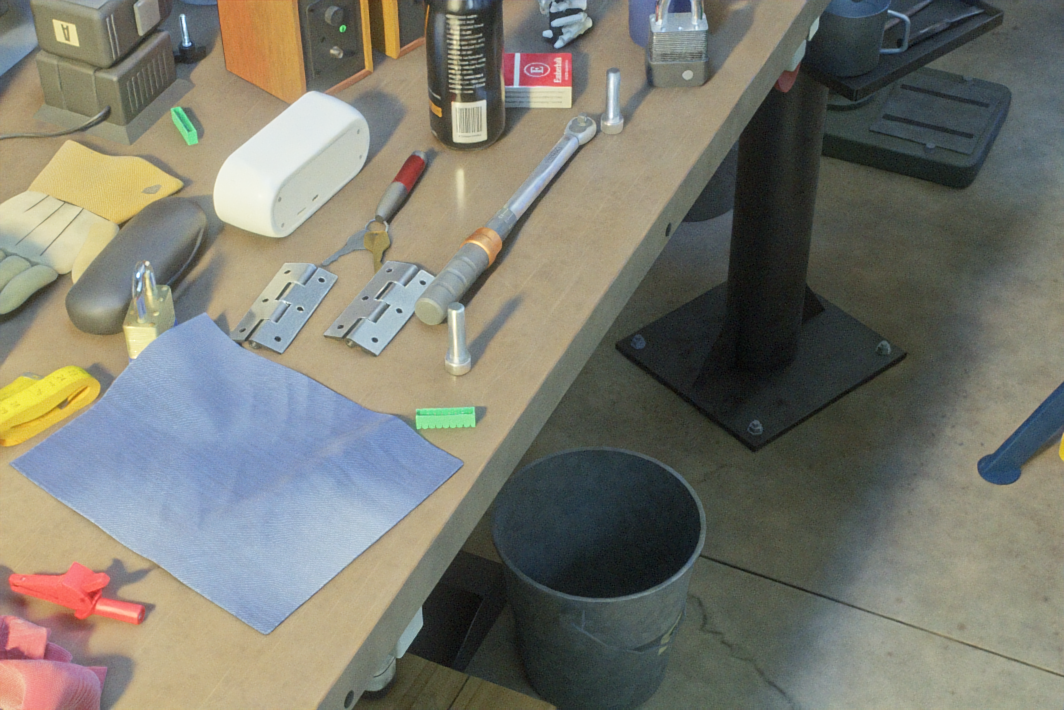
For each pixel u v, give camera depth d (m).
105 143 1.673
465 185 1.620
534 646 2.321
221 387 1.416
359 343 1.456
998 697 2.400
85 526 1.328
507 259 1.544
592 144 1.663
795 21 1.818
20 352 1.466
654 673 2.362
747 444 2.737
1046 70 3.458
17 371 1.450
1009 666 2.437
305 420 1.401
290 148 1.554
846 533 2.613
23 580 1.266
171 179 1.611
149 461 1.372
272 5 1.652
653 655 2.321
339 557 1.299
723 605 2.519
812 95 2.527
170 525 1.323
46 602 1.276
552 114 1.698
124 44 1.643
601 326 1.529
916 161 3.197
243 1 1.680
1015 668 2.434
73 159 1.630
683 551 2.356
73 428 1.398
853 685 2.417
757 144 2.587
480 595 2.440
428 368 1.446
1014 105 3.377
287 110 1.591
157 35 1.687
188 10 1.837
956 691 2.408
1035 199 3.172
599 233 1.568
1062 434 2.753
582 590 2.499
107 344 1.472
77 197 1.594
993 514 2.636
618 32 1.798
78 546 1.314
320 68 1.695
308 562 1.296
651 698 2.405
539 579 2.453
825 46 2.347
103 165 1.625
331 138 1.575
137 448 1.381
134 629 1.257
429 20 1.578
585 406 2.811
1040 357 2.878
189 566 1.292
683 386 2.823
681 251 3.083
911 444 2.741
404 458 1.370
